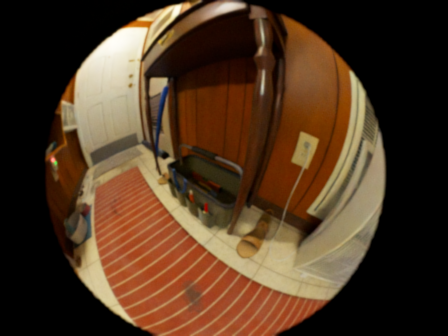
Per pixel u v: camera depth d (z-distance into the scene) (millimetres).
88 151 631
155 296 130
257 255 297
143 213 415
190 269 249
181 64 275
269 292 156
